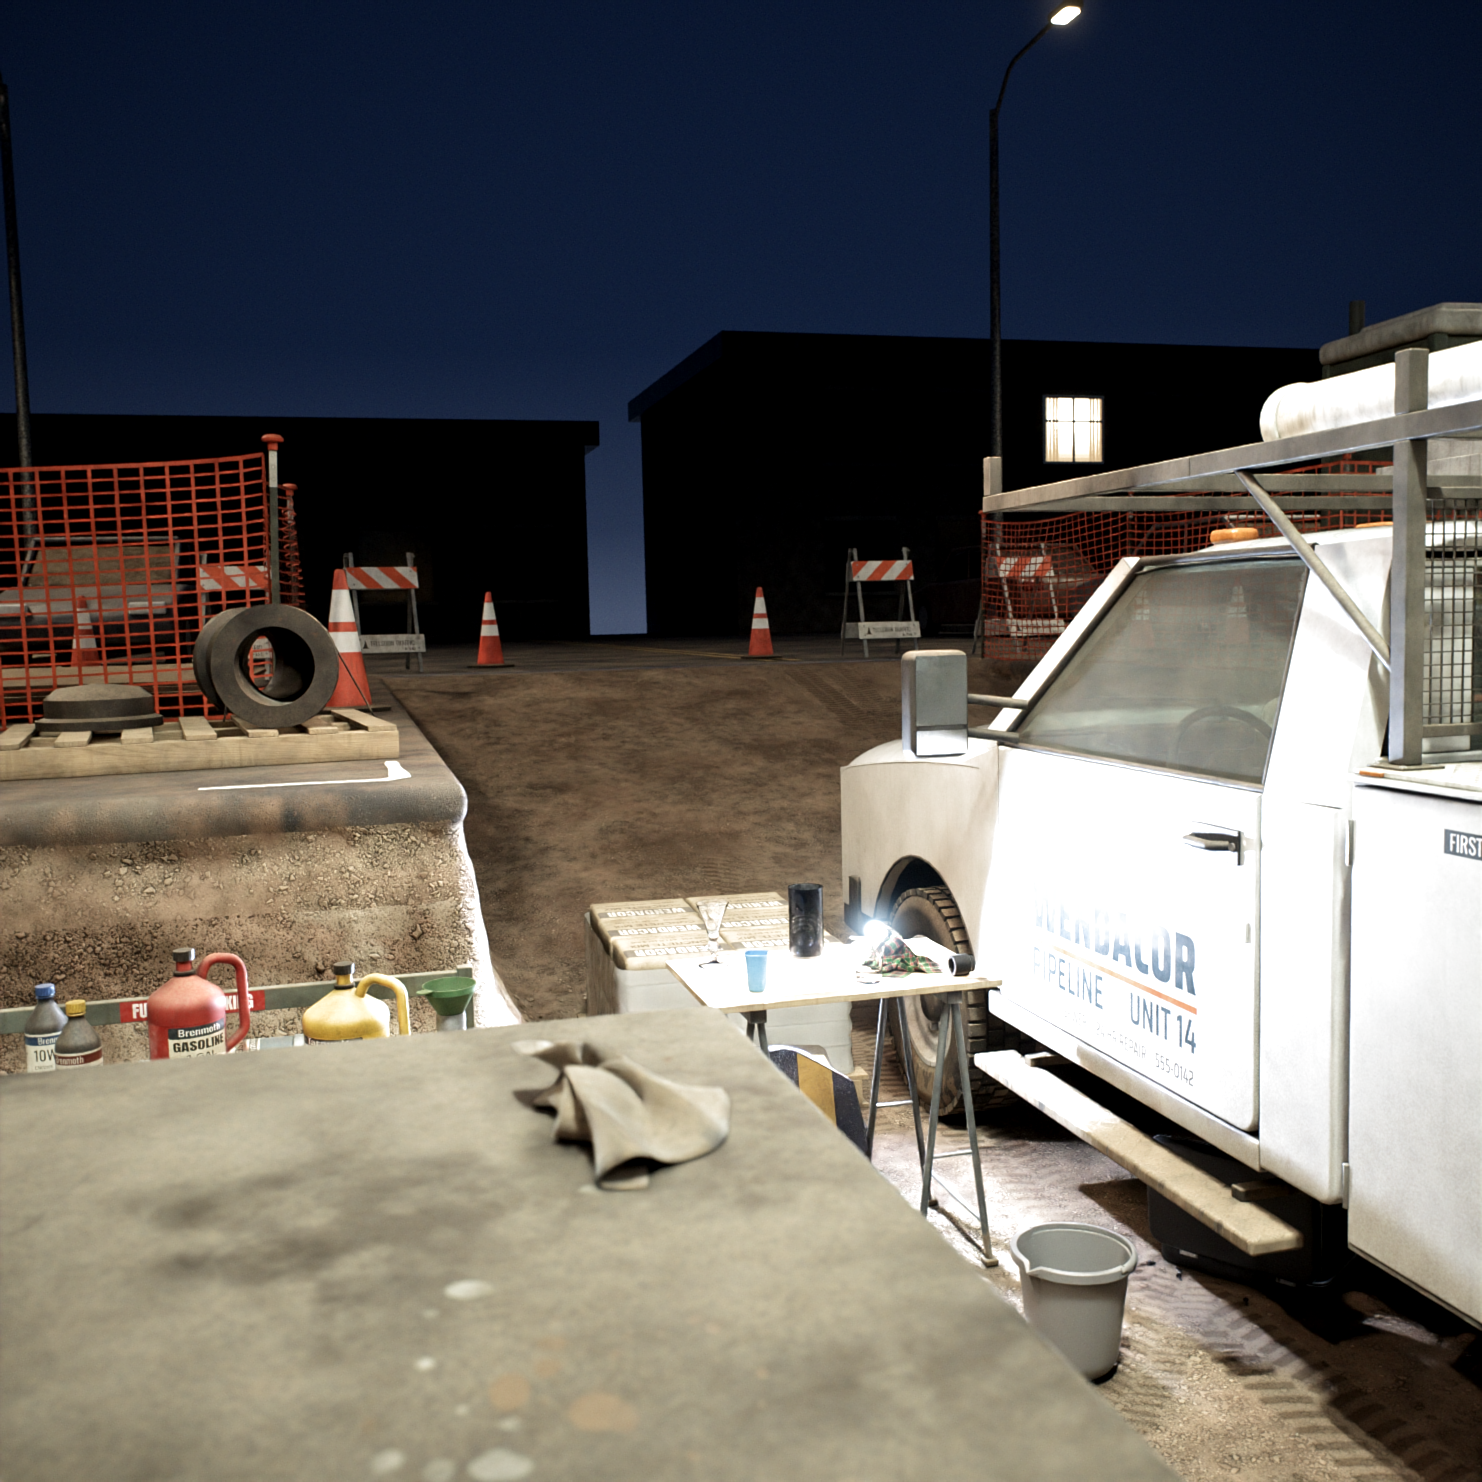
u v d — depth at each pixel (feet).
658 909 19.067
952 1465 1.975
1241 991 10.612
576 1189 2.961
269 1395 2.196
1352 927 9.246
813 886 13.572
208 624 17.018
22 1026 10.105
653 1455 2.016
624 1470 1.982
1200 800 11.011
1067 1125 12.775
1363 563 9.777
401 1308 2.465
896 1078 17.994
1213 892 10.900
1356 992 9.235
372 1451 2.041
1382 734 9.566
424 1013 12.725
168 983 9.599
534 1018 20.502
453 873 12.848
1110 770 12.295
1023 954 14.049
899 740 18.371
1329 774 9.662
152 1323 2.433
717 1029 4.082
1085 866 12.783
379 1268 2.620
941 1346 2.295
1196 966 11.166
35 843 11.953
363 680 23.471
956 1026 12.539
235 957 9.875
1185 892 11.267
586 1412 2.120
